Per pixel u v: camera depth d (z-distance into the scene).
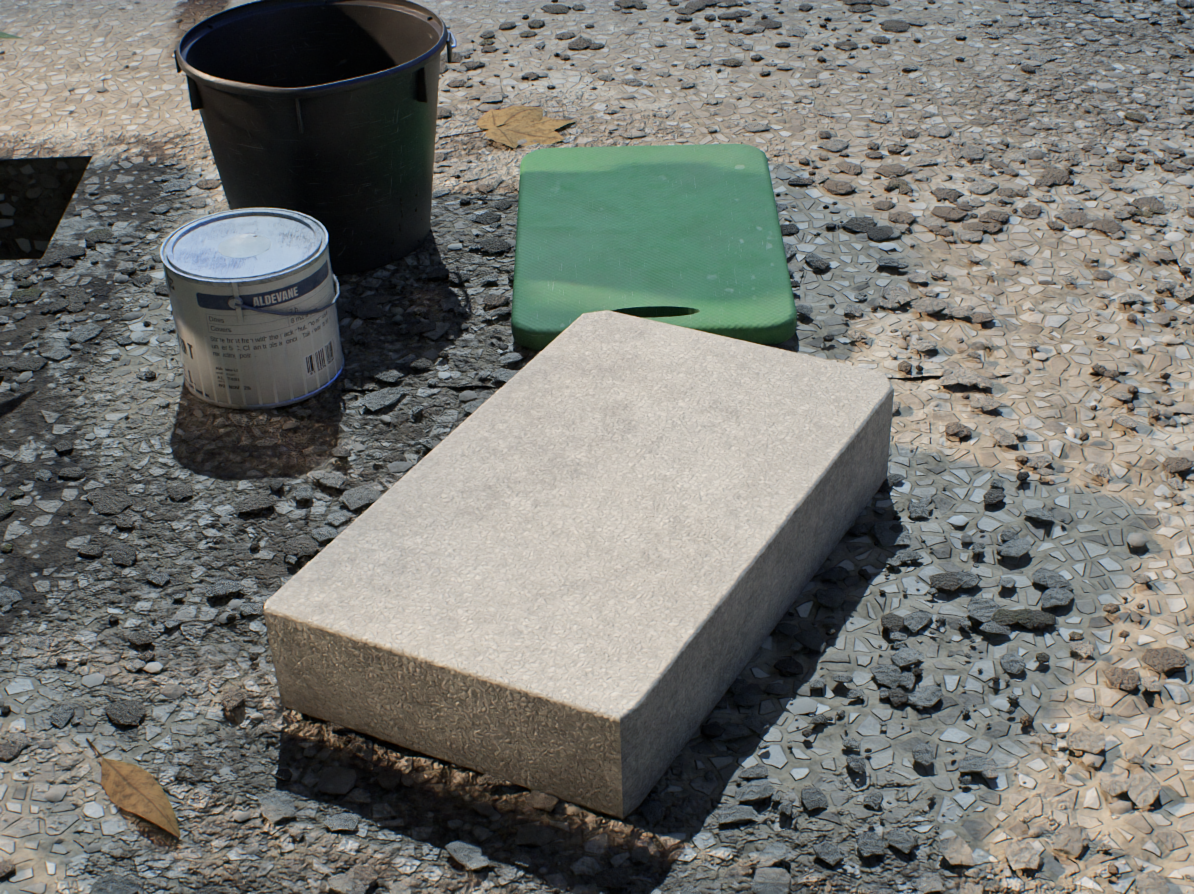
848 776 1.460
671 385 1.714
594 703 1.366
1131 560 1.672
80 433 1.870
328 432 1.870
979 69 2.562
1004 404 1.880
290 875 1.384
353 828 1.417
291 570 1.694
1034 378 1.924
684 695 1.444
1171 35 2.669
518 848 1.400
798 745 1.488
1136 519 1.718
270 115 1.972
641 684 1.382
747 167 2.258
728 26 2.701
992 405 1.867
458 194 2.280
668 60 2.604
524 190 2.222
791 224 2.190
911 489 1.767
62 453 1.842
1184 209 2.212
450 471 1.611
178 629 1.618
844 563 1.674
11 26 2.793
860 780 1.457
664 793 1.450
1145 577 1.637
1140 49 2.611
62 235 2.222
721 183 2.225
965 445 1.824
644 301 2.001
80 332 2.026
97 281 2.127
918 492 1.761
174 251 1.866
